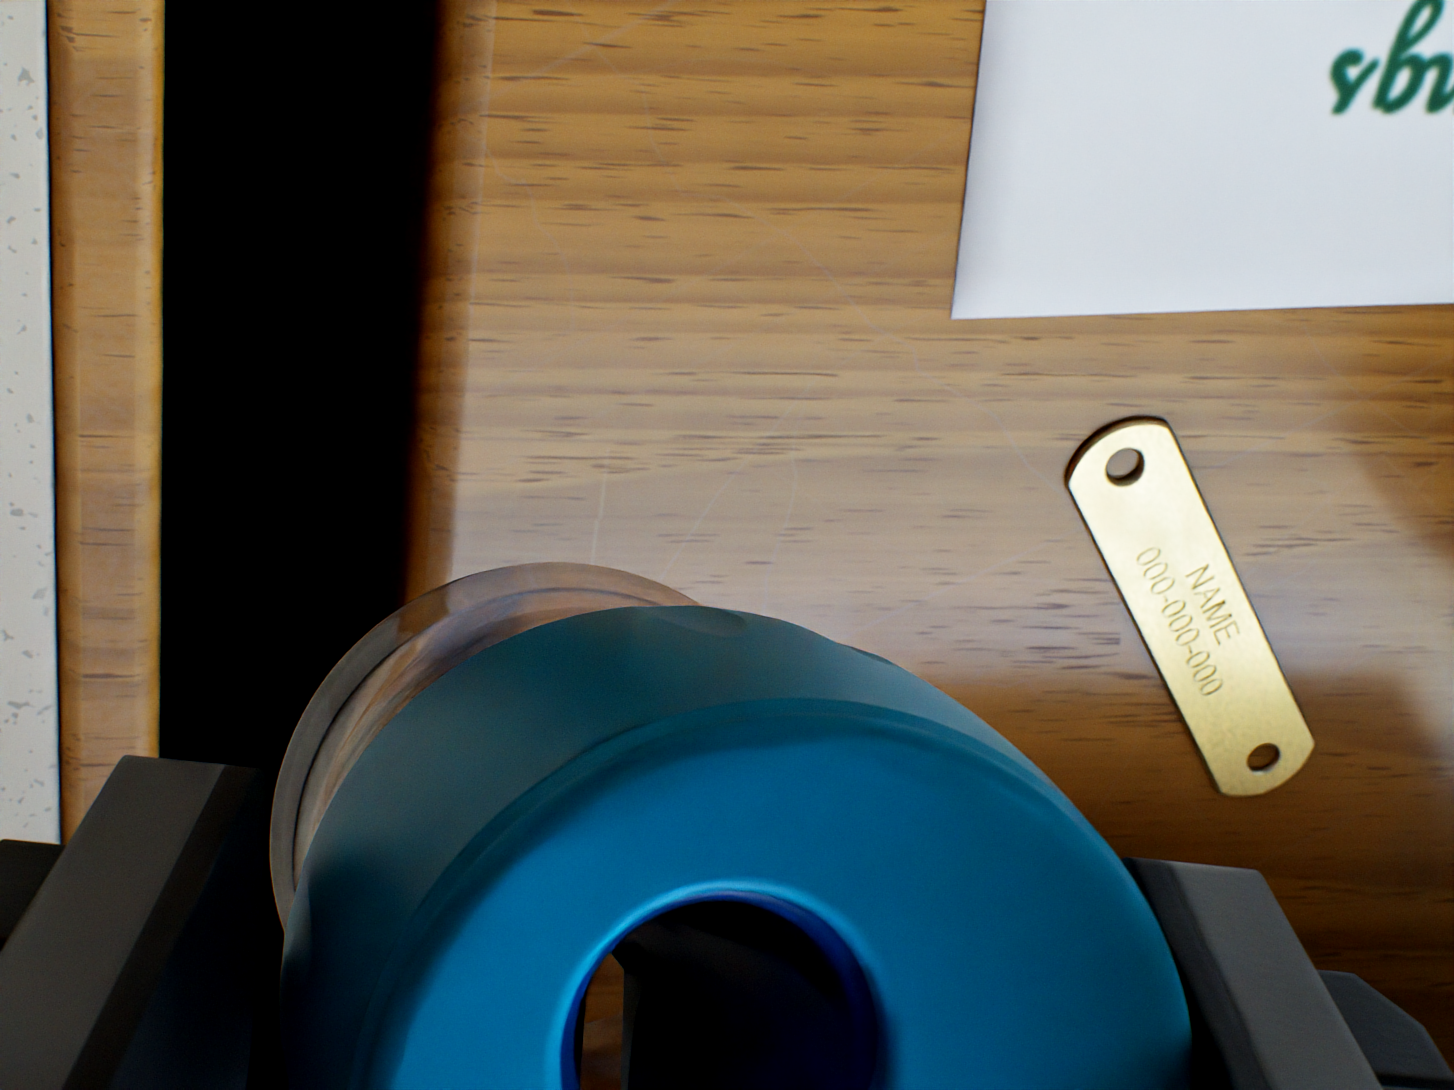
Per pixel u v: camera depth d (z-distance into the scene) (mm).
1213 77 280
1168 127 282
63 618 271
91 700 277
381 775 112
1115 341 295
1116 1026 98
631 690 101
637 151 269
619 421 285
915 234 282
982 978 97
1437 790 346
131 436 261
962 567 307
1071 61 275
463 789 100
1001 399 296
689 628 111
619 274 276
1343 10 279
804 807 95
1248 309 297
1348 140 288
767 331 284
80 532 266
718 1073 109
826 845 95
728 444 290
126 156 245
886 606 308
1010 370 294
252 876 116
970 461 299
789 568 301
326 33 690
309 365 756
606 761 94
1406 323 304
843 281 283
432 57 264
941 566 307
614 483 290
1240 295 296
